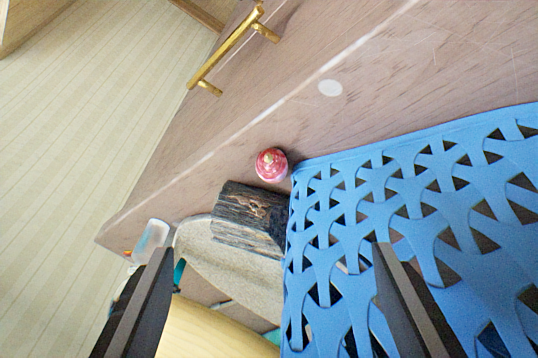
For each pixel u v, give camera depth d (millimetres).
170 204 347
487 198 152
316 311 167
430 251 152
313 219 201
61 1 868
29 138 697
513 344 134
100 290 630
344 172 212
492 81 167
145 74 956
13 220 623
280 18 413
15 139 684
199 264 398
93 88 845
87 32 936
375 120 203
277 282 360
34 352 586
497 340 281
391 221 171
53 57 835
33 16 764
